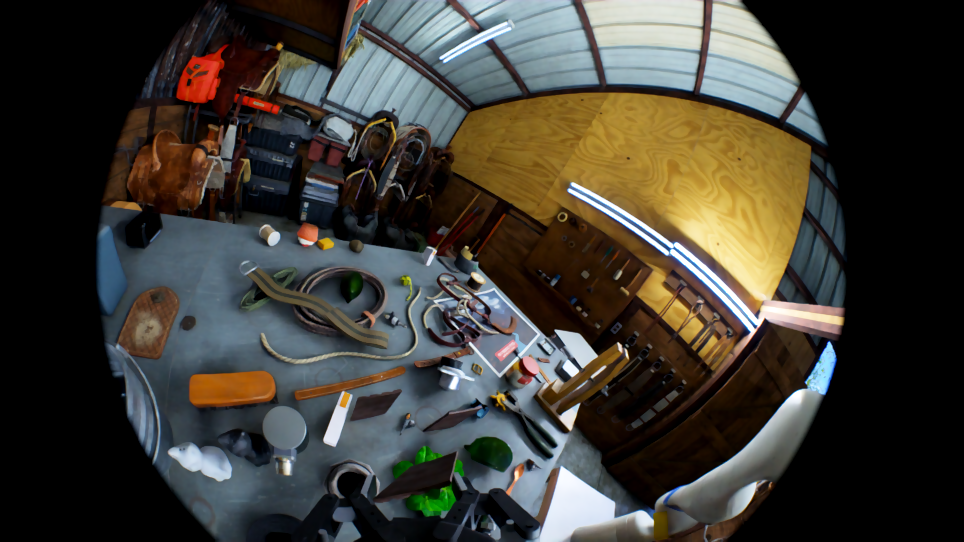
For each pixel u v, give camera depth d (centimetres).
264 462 8.8
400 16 117.5
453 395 40.1
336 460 16.5
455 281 82.5
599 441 133.1
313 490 10.5
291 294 32.1
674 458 66.7
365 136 191.6
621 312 148.9
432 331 53.1
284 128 123.3
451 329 60.3
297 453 12.4
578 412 156.9
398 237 249.4
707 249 97.0
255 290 26.8
